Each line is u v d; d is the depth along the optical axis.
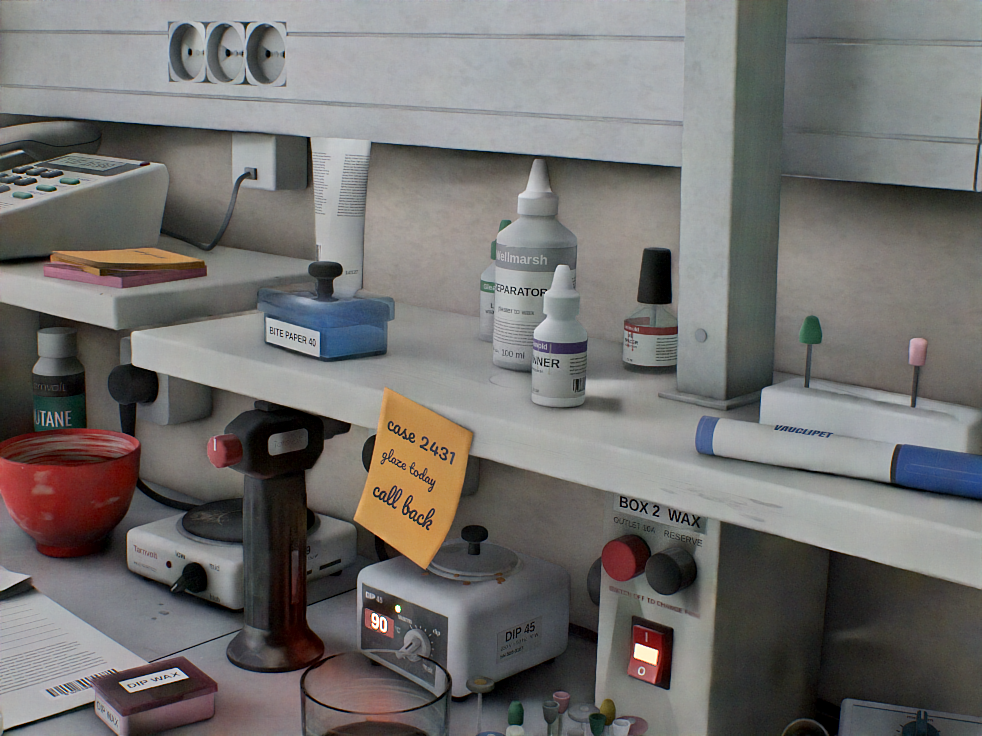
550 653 0.875
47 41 1.161
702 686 0.702
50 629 0.911
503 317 0.776
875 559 0.553
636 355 0.781
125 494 1.049
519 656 0.853
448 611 0.815
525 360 0.773
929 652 0.787
